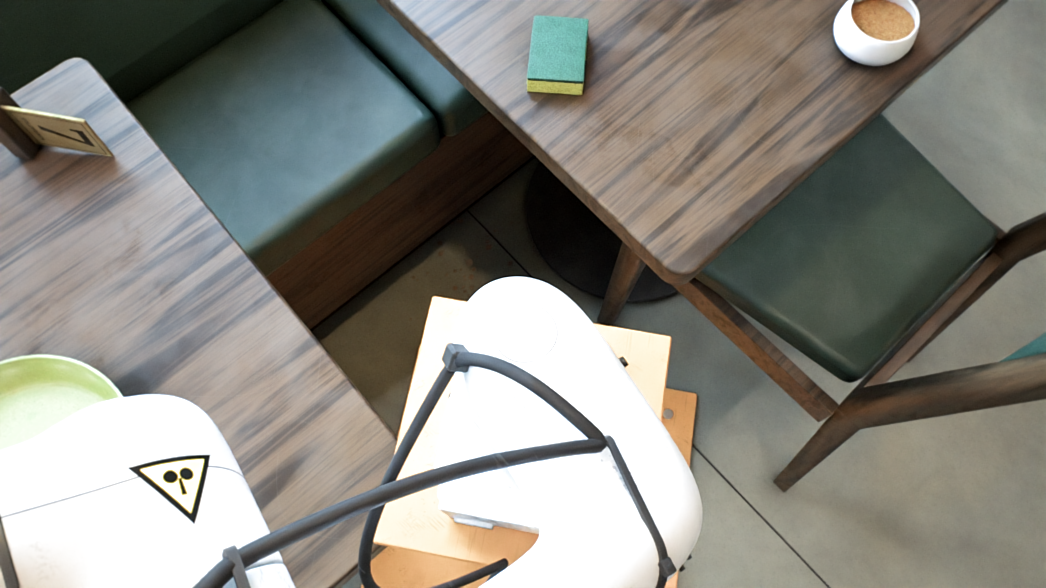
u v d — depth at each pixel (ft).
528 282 1.300
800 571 4.321
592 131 2.517
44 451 0.846
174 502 0.857
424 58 3.791
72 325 2.309
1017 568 4.305
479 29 2.673
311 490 2.122
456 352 1.248
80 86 2.619
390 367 4.792
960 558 4.330
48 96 2.607
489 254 5.055
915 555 4.340
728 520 4.427
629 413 1.197
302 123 3.669
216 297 2.332
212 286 2.346
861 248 3.383
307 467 2.144
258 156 3.608
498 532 2.006
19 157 2.511
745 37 2.640
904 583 4.289
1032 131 5.310
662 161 2.472
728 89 2.566
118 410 0.900
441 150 4.055
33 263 2.385
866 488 4.476
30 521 0.792
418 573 4.317
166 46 3.645
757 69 2.592
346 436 2.173
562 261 4.966
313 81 3.754
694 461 4.550
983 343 4.775
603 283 4.905
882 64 2.536
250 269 2.364
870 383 3.332
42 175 2.497
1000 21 5.648
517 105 2.559
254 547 0.845
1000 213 5.091
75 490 0.825
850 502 4.450
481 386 1.249
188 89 3.752
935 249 3.374
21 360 2.175
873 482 4.488
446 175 4.302
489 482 1.811
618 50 2.631
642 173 2.458
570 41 2.553
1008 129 5.319
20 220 2.439
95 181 2.485
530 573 1.023
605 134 2.512
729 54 2.616
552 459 1.172
